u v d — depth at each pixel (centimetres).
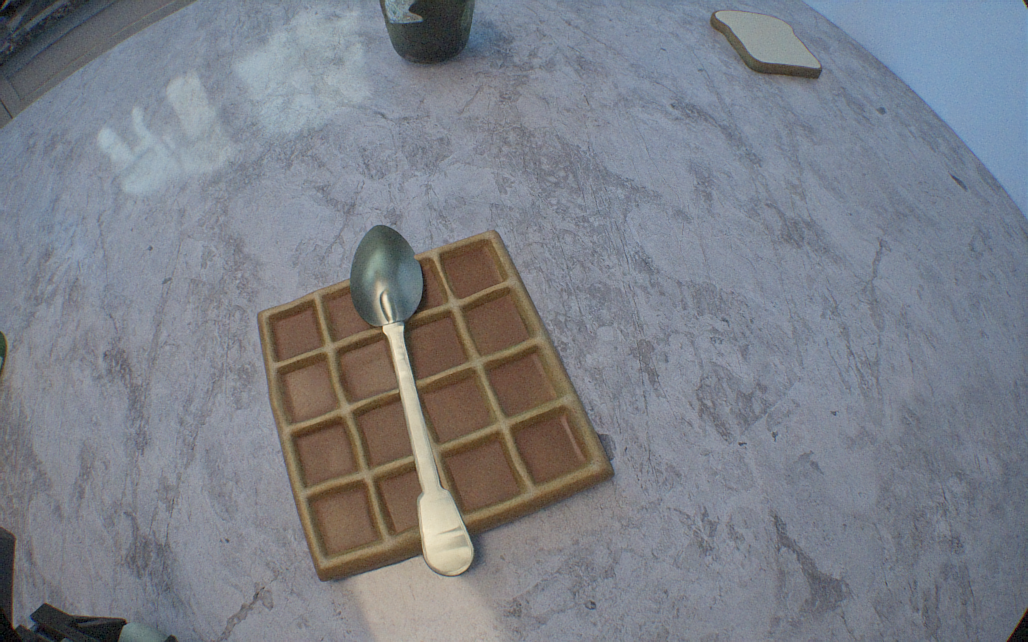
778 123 40.9
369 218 34.9
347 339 28.4
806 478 26.0
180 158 38.9
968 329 30.6
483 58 44.2
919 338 30.3
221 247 33.9
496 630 22.5
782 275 32.8
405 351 27.8
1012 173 37.6
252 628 21.7
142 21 77.4
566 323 31.0
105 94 46.5
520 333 29.4
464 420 26.9
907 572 22.3
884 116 43.3
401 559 23.6
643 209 35.3
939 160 40.6
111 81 47.9
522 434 26.6
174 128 41.2
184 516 24.5
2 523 21.9
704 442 27.3
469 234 34.1
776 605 22.5
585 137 38.8
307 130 39.7
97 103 45.7
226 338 30.3
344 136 39.1
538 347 28.4
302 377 28.0
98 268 33.2
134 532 23.6
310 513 23.7
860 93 45.0
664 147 38.5
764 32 47.1
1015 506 23.0
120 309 31.3
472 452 26.1
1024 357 29.2
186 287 32.2
